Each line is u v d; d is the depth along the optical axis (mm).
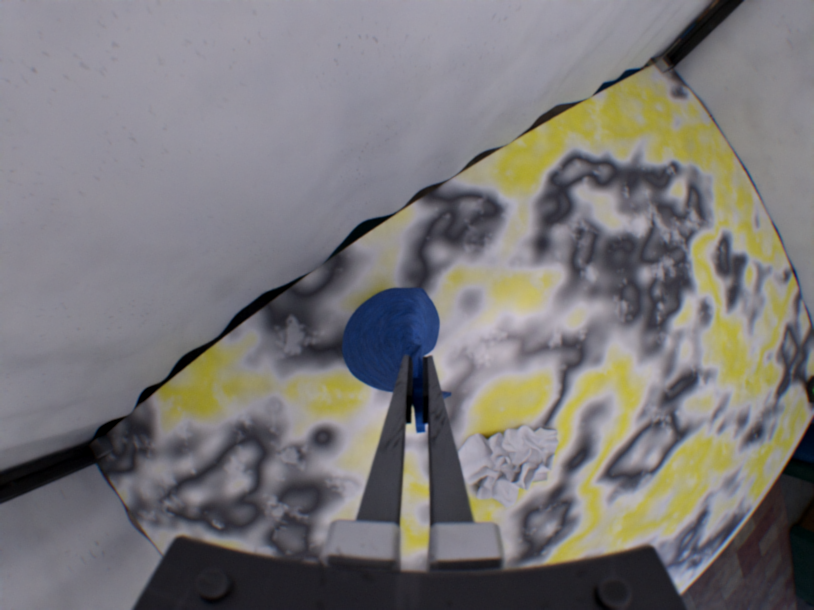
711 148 721
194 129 184
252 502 597
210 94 170
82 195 164
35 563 288
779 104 504
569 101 695
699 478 636
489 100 430
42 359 249
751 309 683
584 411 640
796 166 553
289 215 388
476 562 56
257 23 151
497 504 617
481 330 646
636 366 653
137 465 588
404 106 333
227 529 587
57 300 218
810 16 294
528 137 687
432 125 430
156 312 384
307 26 182
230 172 248
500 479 603
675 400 650
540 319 653
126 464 587
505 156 680
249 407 615
